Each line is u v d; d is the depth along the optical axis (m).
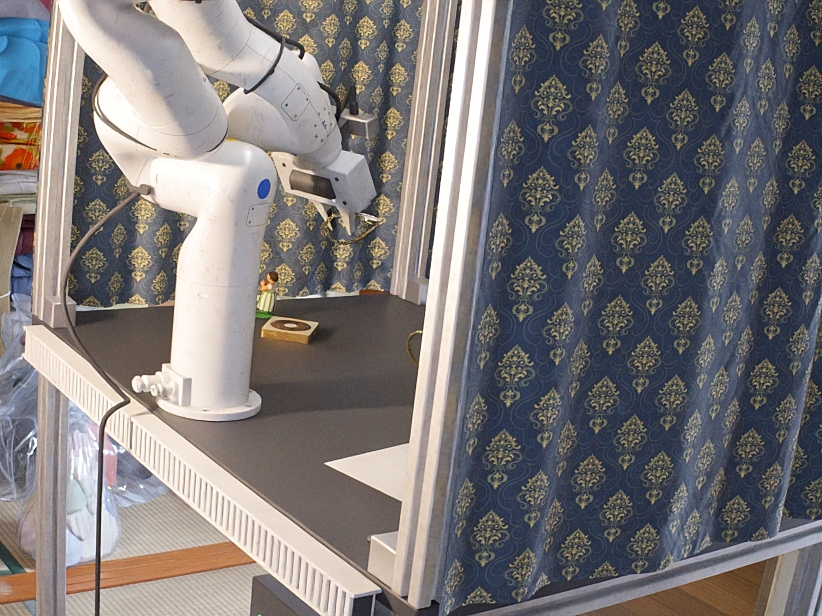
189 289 1.473
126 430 1.496
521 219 1.026
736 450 1.270
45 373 1.714
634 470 1.171
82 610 2.713
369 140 2.106
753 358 1.245
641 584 1.283
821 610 1.514
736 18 1.083
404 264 2.153
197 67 1.342
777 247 1.219
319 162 1.680
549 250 1.041
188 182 1.449
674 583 1.312
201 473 1.342
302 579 1.186
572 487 1.150
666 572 1.312
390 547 1.126
